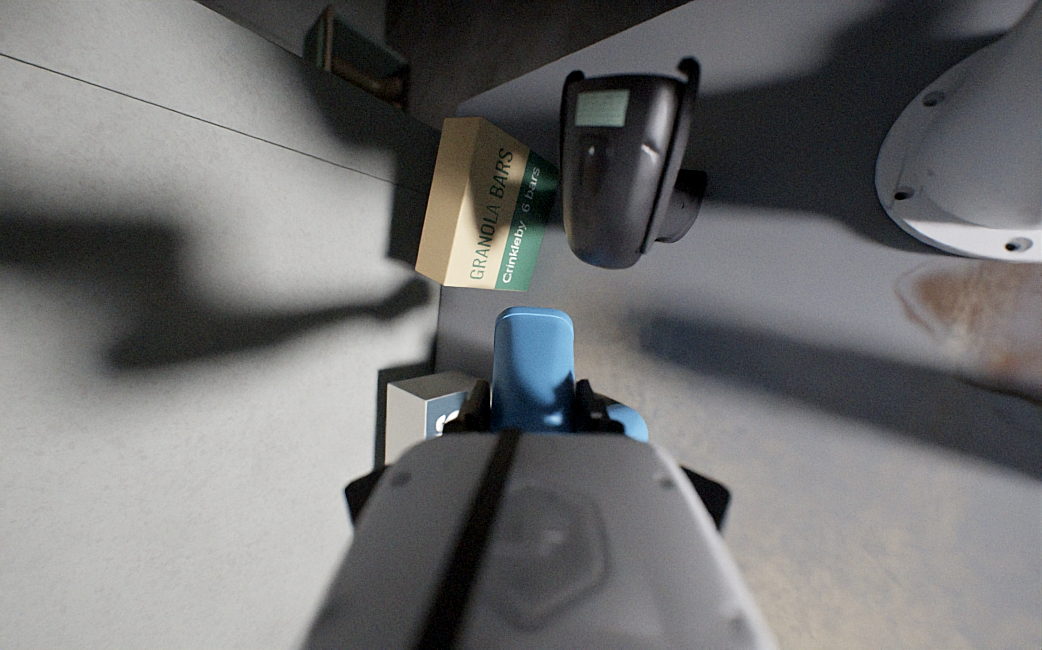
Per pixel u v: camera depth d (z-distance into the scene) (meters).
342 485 0.437
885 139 0.193
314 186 0.359
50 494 0.250
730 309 0.255
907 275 0.194
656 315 0.292
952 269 0.183
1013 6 0.168
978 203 0.155
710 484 0.117
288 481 0.384
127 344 0.270
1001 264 0.171
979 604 0.177
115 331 0.264
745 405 0.248
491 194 0.294
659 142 0.140
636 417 0.287
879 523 0.202
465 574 0.062
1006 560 0.171
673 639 0.056
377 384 0.455
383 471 0.128
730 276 0.254
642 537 0.075
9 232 0.220
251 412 0.345
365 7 1.994
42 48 0.219
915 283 0.191
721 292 0.259
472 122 0.264
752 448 0.246
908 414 0.194
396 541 0.076
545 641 0.056
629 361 0.309
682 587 0.065
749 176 0.246
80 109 0.234
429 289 0.500
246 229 0.319
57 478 0.251
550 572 0.068
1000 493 0.172
